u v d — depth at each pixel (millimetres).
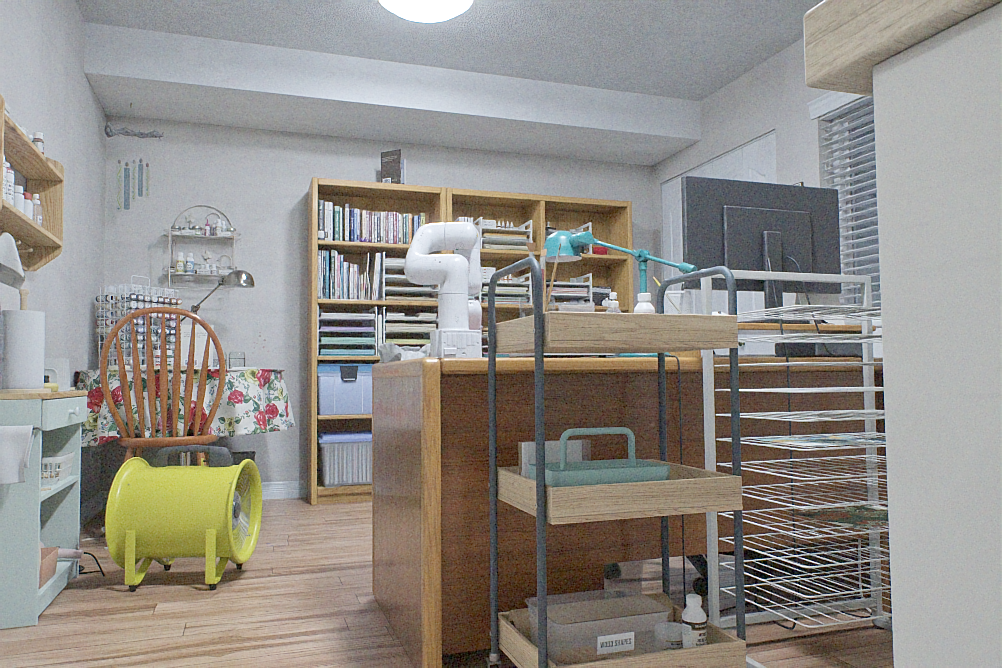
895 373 306
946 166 284
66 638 1997
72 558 2551
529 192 4940
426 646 1658
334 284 4221
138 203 4168
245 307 4324
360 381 4233
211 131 4313
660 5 3476
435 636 1664
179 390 3185
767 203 2156
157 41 3682
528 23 3640
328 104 4020
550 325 1391
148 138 4202
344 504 4089
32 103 2735
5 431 2060
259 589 2446
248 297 4332
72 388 2613
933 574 288
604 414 1884
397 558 1970
